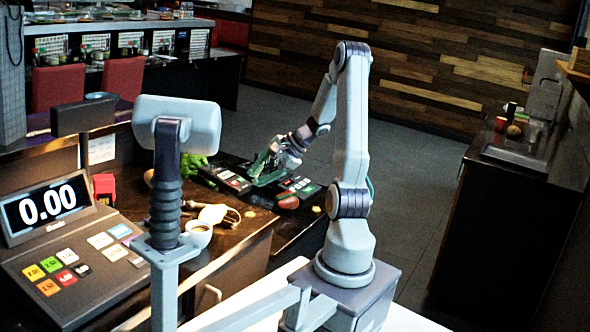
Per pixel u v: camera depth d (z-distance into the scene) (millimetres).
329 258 892
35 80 2998
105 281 896
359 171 904
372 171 4417
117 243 1005
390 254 3007
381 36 6050
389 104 6246
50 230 958
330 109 1084
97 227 1025
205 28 5416
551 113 3505
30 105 3368
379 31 6051
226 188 1604
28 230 909
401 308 1189
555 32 5057
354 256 870
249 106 5999
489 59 5501
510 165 2197
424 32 5782
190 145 495
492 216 2218
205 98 5844
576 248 1846
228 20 7471
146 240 488
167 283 496
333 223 921
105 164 1467
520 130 2762
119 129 1337
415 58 5922
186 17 5268
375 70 6216
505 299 2287
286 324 751
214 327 603
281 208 1673
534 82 3508
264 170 1905
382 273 949
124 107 1484
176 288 511
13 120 1064
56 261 885
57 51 3692
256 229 1274
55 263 880
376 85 6262
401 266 2884
